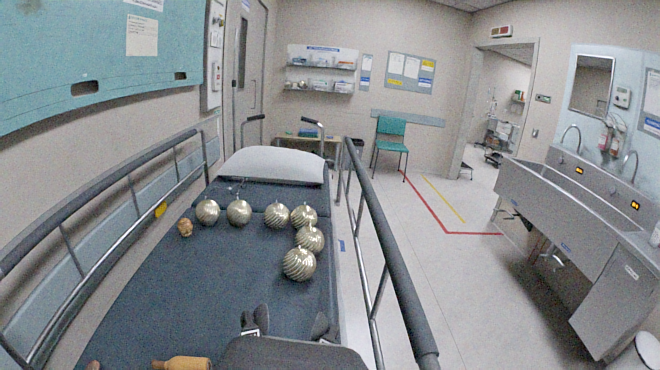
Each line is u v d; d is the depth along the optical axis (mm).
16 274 285
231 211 900
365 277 648
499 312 1515
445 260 2049
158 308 548
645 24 571
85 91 502
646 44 637
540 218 1416
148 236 945
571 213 1144
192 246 795
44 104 336
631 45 782
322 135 1664
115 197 720
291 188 1284
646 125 826
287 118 3690
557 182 1704
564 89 1615
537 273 1902
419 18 3062
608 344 695
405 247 2183
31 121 305
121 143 728
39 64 283
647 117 805
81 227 551
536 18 1756
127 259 791
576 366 990
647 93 761
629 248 703
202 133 1235
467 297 1659
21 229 318
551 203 1320
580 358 1035
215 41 1267
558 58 1610
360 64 3375
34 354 237
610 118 1156
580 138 1456
